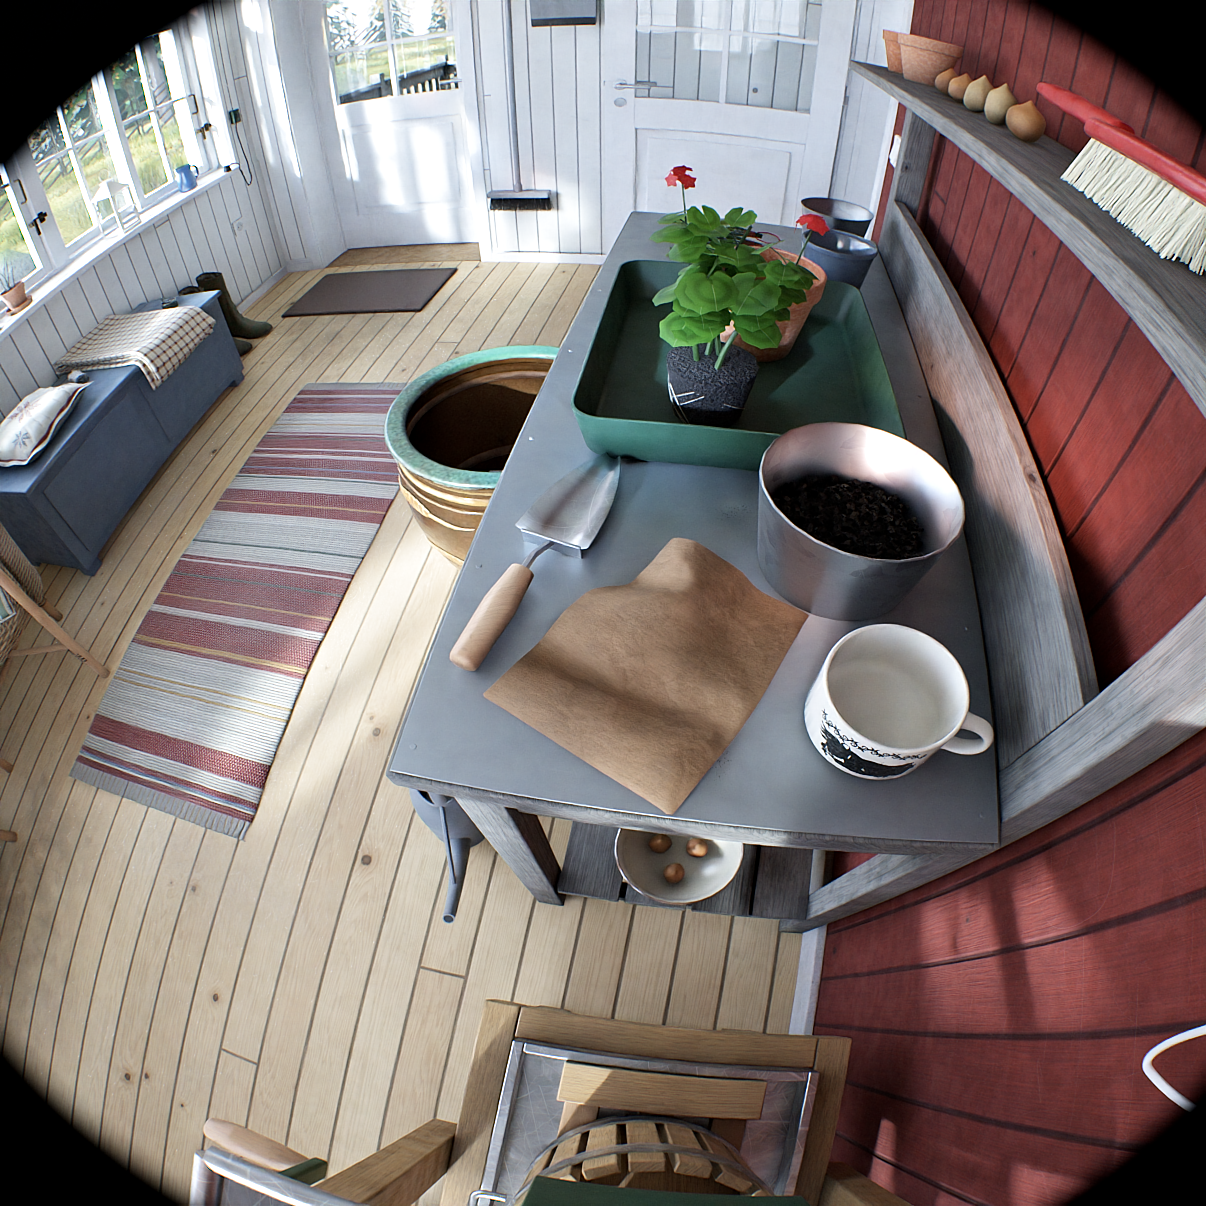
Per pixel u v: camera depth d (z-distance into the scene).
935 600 0.613
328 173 2.623
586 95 2.066
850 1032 0.823
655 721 0.528
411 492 1.345
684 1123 0.498
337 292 2.716
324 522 1.837
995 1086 0.417
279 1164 0.352
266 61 1.853
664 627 0.564
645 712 0.536
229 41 1.700
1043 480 0.618
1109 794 0.426
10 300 1.388
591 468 0.689
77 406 1.570
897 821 0.486
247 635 1.606
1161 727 0.315
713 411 0.711
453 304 2.596
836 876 1.148
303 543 1.790
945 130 0.420
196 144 2.022
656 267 0.893
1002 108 0.422
